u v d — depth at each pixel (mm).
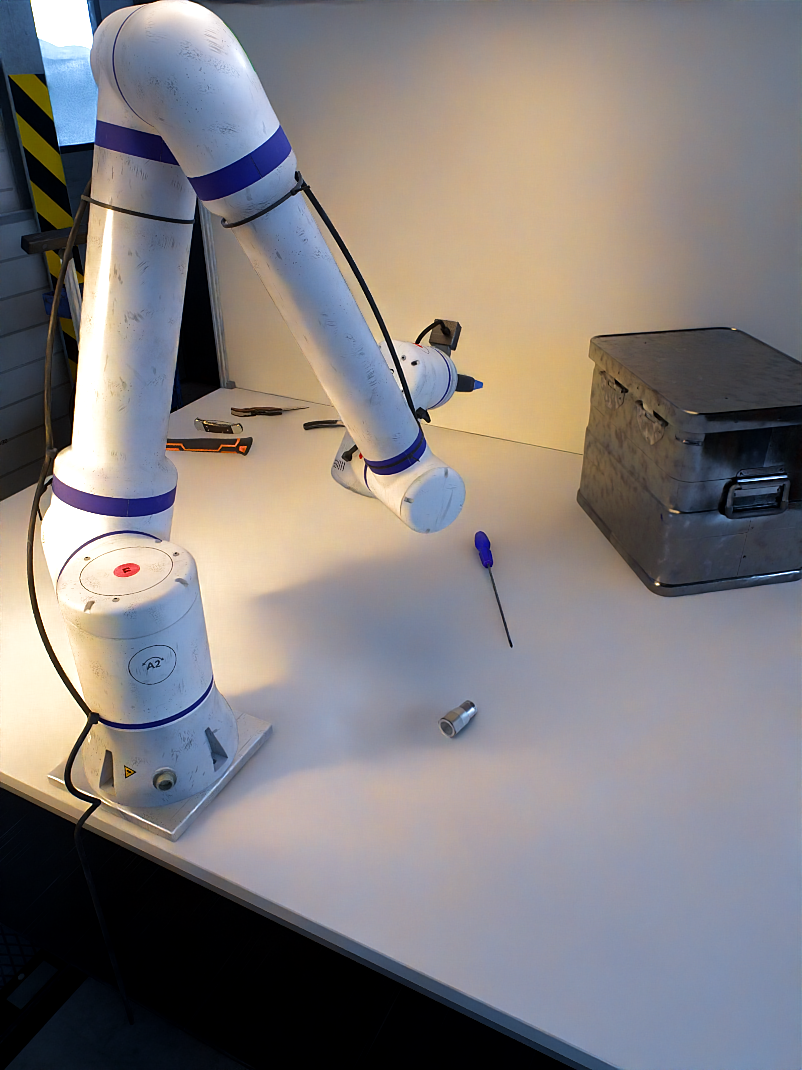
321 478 1846
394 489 1125
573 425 1924
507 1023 834
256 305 2176
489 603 1432
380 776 1096
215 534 1637
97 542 1043
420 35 1687
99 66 909
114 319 978
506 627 1364
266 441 2019
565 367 1868
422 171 1813
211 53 775
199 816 1040
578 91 1603
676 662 1294
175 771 1024
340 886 953
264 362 2250
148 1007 1362
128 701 971
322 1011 1355
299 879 961
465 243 1843
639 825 1026
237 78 796
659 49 1512
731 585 1459
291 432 2065
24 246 1646
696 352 1519
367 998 1373
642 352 1520
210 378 4463
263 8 1809
